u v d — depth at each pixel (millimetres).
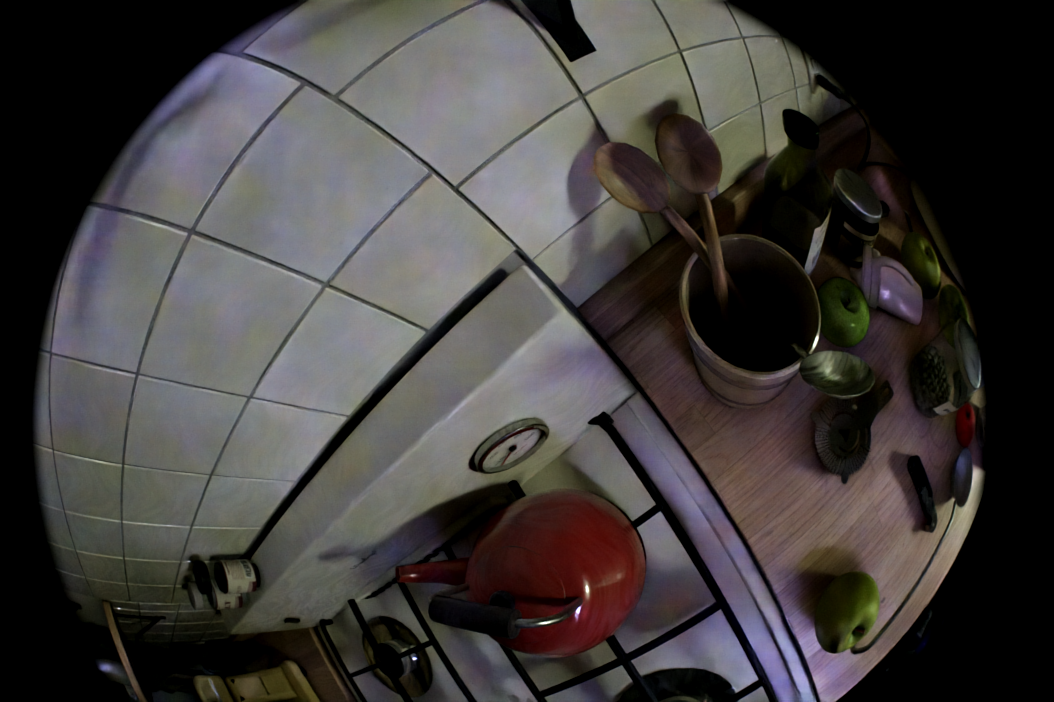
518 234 285
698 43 143
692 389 424
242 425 282
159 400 199
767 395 313
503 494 537
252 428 293
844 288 278
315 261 211
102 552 227
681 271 425
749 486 381
